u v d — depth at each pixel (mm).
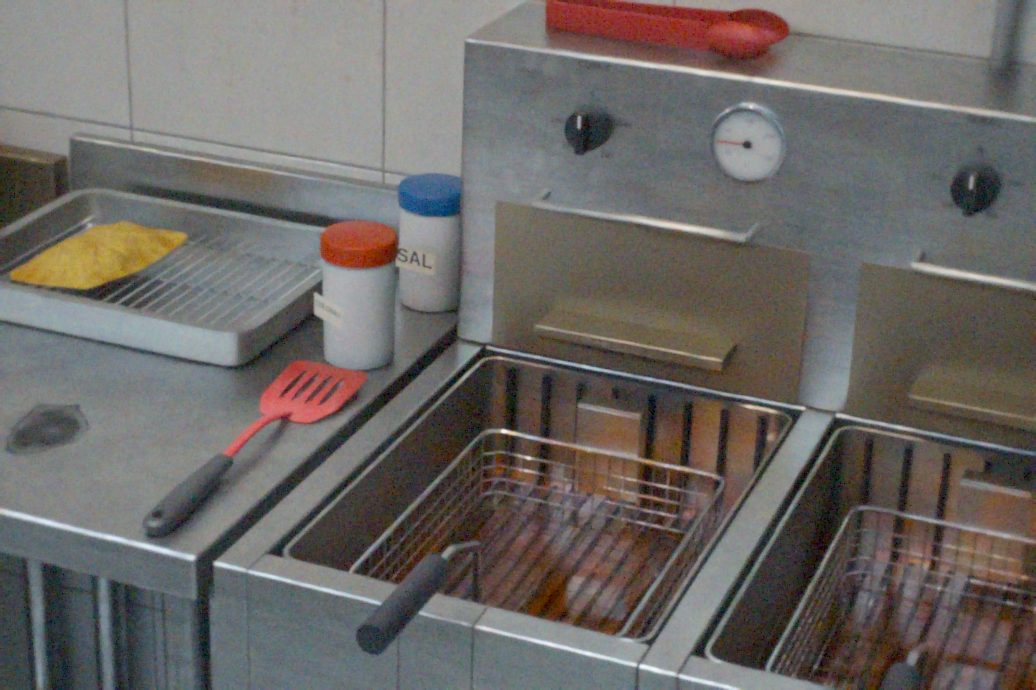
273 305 1929
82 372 1886
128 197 2184
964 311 1775
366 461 1751
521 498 1910
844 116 1752
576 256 1897
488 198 1910
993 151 1715
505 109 1870
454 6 2022
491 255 1931
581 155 1822
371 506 1757
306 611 1562
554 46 1838
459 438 1928
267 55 2122
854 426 1846
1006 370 1780
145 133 2214
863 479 1850
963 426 1814
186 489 1650
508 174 1893
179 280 2087
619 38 1870
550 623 1514
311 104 2124
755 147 1792
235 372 1896
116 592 2389
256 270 2119
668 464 1836
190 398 1843
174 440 1766
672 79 1799
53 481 1691
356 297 1877
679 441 1919
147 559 1603
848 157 1764
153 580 1609
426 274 2022
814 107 1759
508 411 1965
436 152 2090
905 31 1863
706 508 1763
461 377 1928
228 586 1582
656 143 1827
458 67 2045
